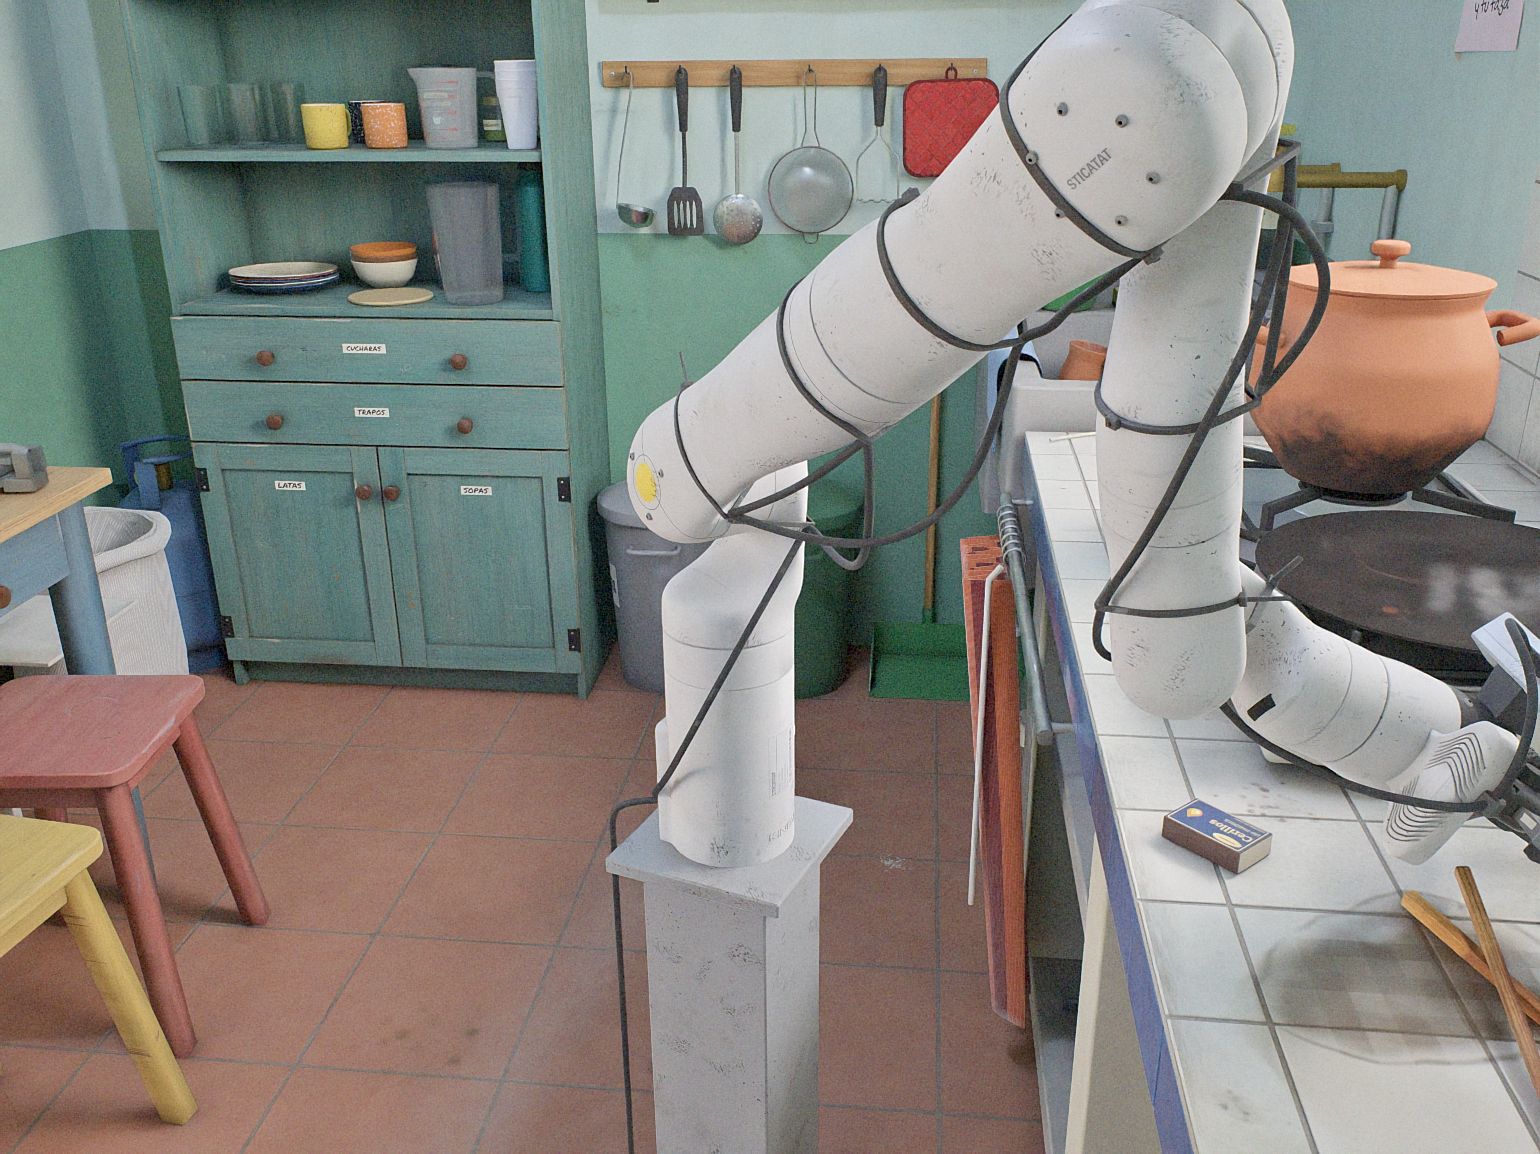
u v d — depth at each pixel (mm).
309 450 2789
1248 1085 696
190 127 2744
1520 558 1083
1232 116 501
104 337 3108
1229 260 602
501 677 2992
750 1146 1047
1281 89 531
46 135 2885
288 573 2909
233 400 2767
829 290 673
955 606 3143
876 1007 2013
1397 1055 714
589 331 2872
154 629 2748
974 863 1801
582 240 2788
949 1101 1835
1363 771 771
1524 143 1706
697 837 968
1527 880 860
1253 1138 662
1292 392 1223
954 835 2443
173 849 2426
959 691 2973
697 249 2906
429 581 2878
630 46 2771
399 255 2846
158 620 2757
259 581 2924
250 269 2921
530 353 2660
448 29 2791
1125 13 502
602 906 2254
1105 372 655
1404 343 1169
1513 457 1686
